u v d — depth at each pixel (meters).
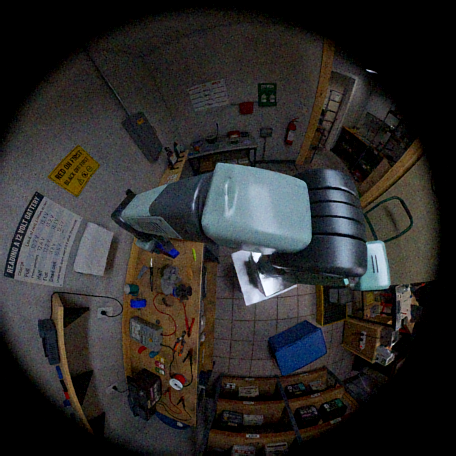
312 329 0.695
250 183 0.071
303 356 0.561
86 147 0.349
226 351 1.026
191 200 0.077
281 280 0.467
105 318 0.457
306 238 0.058
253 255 0.554
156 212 0.101
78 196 0.378
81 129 0.271
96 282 0.469
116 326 0.512
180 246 0.754
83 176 0.384
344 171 1.429
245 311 1.195
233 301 1.284
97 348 0.316
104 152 0.482
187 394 0.322
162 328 0.546
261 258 0.508
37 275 0.155
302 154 1.579
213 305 1.169
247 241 0.070
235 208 0.068
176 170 1.163
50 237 0.238
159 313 0.606
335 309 0.739
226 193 0.067
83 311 0.318
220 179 0.071
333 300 0.751
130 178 0.759
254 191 0.069
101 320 0.426
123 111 0.498
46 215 0.215
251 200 0.068
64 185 0.286
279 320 1.029
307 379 0.461
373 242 0.077
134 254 0.797
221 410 0.367
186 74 0.631
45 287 0.181
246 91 0.828
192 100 1.007
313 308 0.939
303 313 0.963
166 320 0.578
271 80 0.592
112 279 0.587
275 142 1.536
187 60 0.444
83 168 0.371
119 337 0.498
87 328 0.320
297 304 1.035
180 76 0.650
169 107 1.081
